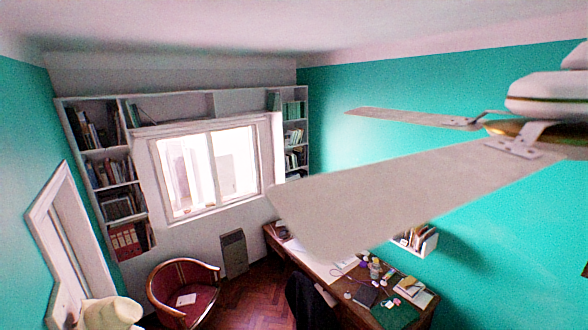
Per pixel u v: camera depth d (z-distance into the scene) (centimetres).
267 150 322.0
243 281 335.7
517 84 49.9
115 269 227.8
